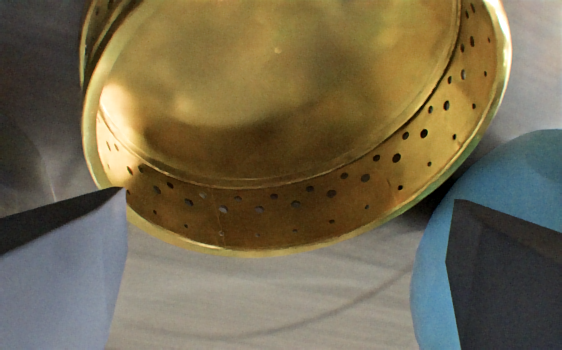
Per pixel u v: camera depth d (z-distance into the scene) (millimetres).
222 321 234
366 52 174
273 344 249
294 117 183
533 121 206
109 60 135
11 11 150
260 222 185
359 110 186
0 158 152
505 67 158
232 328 237
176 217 174
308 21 165
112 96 166
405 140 187
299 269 225
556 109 205
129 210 161
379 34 172
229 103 175
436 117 181
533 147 178
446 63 179
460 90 175
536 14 181
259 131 183
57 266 88
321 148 191
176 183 182
